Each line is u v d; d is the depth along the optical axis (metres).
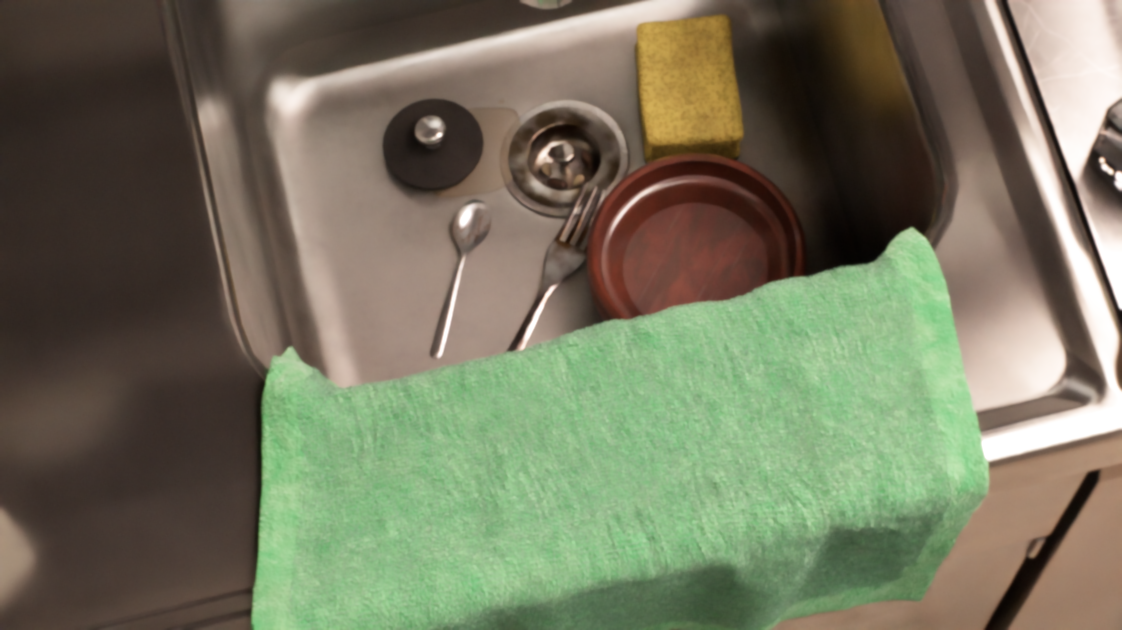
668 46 1.506
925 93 1.254
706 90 1.494
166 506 1.177
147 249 1.233
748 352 1.192
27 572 1.166
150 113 1.264
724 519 1.150
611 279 1.444
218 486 1.180
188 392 1.201
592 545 1.146
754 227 1.464
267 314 1.362
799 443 1.171
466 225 1.502
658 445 1.172
